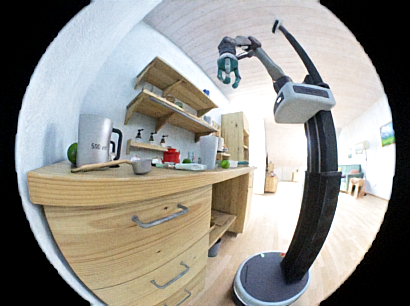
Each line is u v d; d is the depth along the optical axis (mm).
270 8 290
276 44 758
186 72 1162
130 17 173
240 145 1728
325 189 253
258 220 1469
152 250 186
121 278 90
